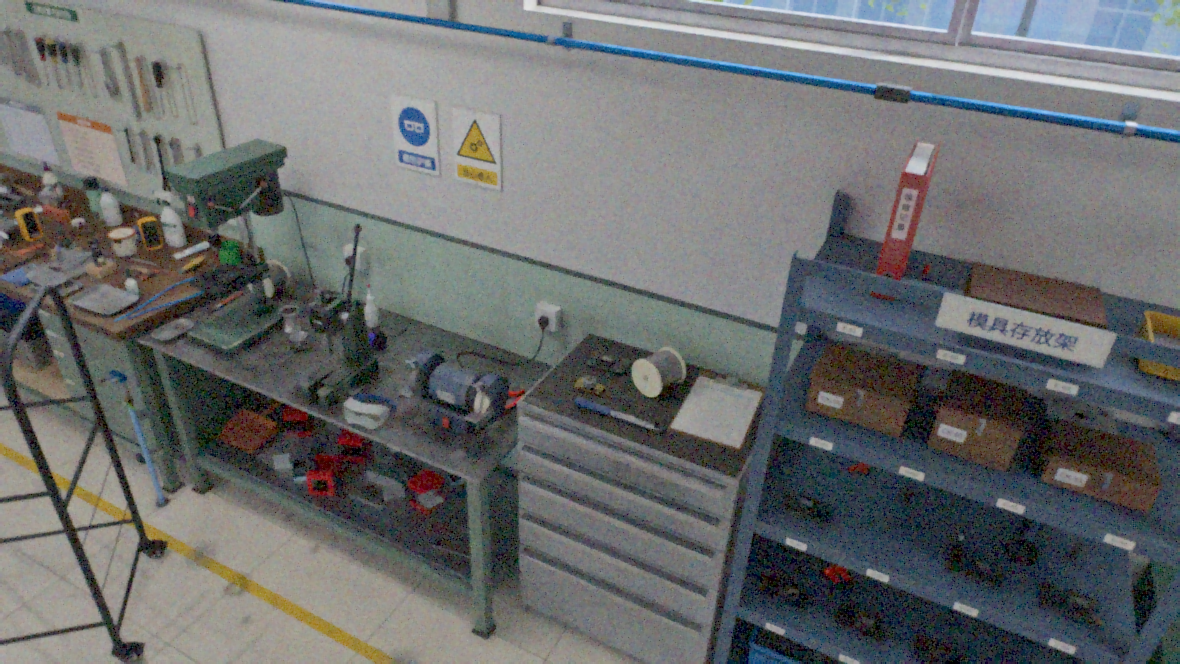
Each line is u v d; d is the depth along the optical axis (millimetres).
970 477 1855
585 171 2513
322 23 2744
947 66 1918
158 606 2923
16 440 3674
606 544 2544
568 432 2362
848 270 1744
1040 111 1775
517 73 2468
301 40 2824
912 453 1922
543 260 2757
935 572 2069
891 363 2057
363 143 2908
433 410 2607
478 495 2501
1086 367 1658
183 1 3015
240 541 3204
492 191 2725
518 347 3006
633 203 2483
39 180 4056
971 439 1882
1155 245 1864
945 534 2186
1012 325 1628
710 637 2533
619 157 2432
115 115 3479
